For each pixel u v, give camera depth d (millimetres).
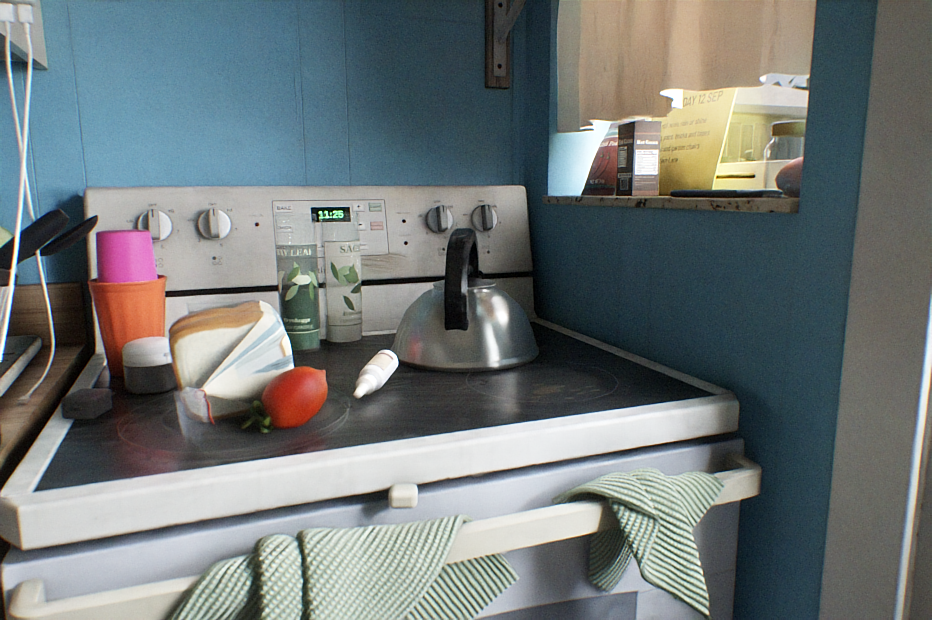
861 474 678
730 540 815
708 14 885
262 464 604
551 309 1300
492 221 1232
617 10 1072
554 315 1290
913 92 602
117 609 516
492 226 1232
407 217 1208
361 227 1175
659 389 826
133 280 874
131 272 872
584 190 1258
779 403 786
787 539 789
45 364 973
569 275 1226
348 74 1210
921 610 661
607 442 717
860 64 661
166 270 1063
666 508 660
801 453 761
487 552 626
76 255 1102
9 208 1059
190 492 569
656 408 751
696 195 891
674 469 765
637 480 680
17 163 1053
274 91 1170
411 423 710
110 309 867
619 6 1071
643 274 1016
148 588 528
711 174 1037
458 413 741
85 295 1117
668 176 1133
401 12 1223
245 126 1162
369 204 1183
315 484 608
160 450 641
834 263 704
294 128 1192
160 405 775
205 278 1082
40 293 1075
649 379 869
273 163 1189
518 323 950
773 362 790
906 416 629
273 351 702
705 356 899
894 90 618
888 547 656
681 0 881
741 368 839
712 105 1061
